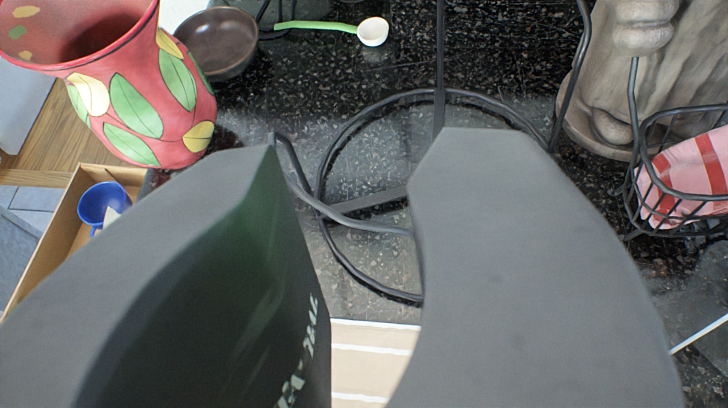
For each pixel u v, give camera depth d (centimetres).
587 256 6.2
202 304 8.1
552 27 70.2
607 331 5.3
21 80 195.6
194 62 63.0
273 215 10.3
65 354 6.1
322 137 71.4
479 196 7.7
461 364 5.2
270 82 77.0
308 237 64.7
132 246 7.8
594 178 63.9
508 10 68.7
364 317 59.2
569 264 6.1
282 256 10.6
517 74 72.5
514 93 71.0
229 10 79.5
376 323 58.7
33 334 6.5
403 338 57.6
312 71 77.0
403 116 71.4
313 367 12.0
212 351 8.5
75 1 58.7
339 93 74.5
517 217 7.1
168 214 8.5
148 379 7.0
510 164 8.5
